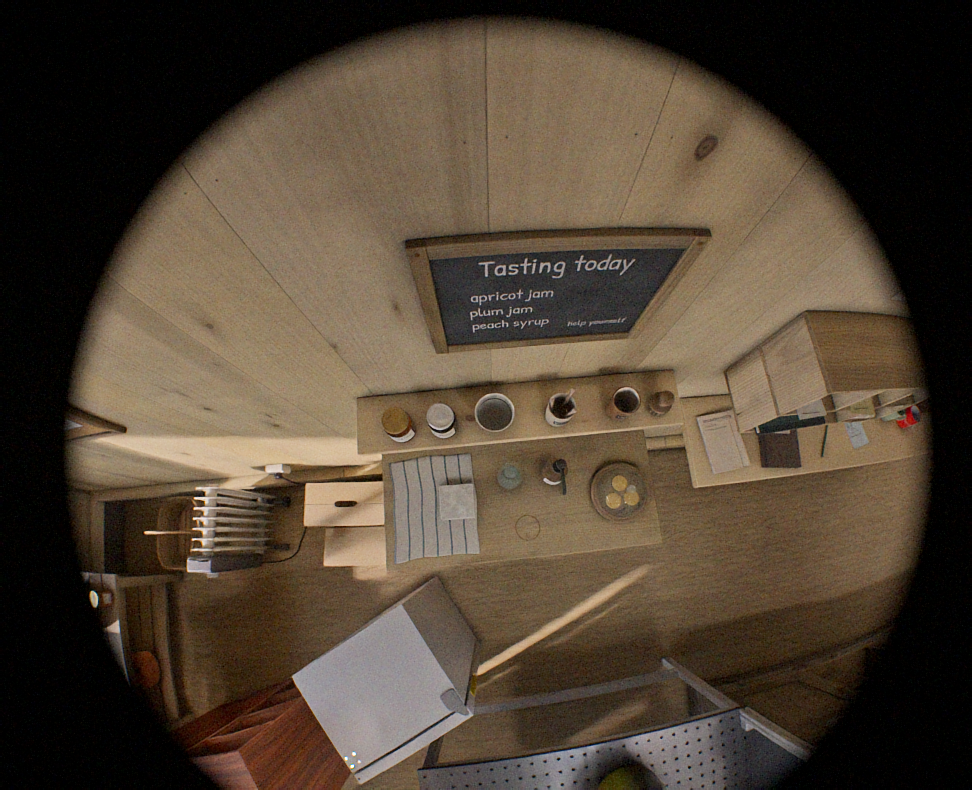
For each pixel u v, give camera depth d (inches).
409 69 11.34
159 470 63.78
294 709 52.08
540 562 84.67
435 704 48.26
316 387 37.65
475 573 84.05
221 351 28.32
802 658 79.13
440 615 65.65
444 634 60.57
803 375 31.96
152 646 73.55
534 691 79.04
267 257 19.56
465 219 19.02
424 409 41.16
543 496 53.90
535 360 36.85
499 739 76.84
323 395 39.88
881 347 30.02
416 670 49.14
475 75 11.89
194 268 19.13
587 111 13.60
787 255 23.13
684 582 83.97
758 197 18.19
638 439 55.75
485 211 18.62
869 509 87.56
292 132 12.94
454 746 76.41
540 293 25.47
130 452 50.74
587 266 23.05
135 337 24.06
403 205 17.64
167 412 38.48
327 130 13.21
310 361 32.17
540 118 13.85
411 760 75.60
